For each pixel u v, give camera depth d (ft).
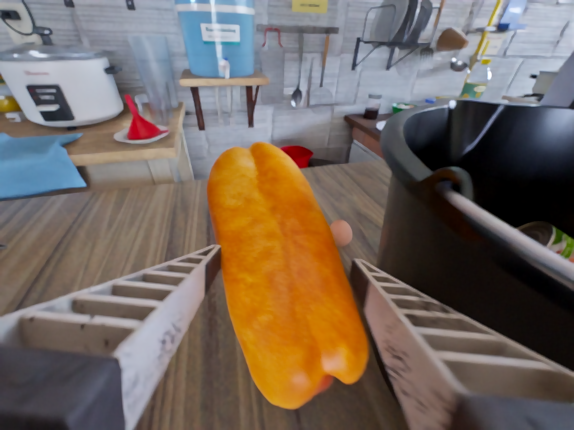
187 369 0.894
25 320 0.199
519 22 3.851
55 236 1.446
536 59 4.330
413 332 0.224
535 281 0.263
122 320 0.203
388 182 2.089
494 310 0.365
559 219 1.014
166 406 0.805
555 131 0.928
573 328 0.282
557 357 0.309
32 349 0.165
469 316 0.412
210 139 3.731
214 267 0.375
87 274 1.228
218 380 0.868
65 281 1.191
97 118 2.255
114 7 2.616
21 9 2.371
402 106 3.918
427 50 3.710
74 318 0.201
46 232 1.472
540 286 0.260
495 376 0.198
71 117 2.089
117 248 1.379
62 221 1.559
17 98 2.037
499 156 1.018
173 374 0.880
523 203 1.064
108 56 2.833
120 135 2.048
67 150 1.883
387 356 0.264
